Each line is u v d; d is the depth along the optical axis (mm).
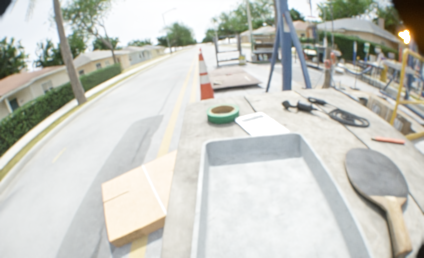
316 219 187
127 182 1386
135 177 1428
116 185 1370
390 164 203
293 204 217
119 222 1037
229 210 233
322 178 218
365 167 222
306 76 1283
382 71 2826
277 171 278
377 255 111
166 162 1541
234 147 328
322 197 210
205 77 2053
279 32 1536
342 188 218
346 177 232
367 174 208
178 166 342
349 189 211
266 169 287
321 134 350
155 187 1291
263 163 301
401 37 3121
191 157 360
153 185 1313
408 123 1371
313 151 248
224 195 258
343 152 284
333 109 435
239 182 275
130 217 1069
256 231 198
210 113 476
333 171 252
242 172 293
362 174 212
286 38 1418
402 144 242
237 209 232
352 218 139
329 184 198
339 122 377
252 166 300
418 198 126
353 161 245
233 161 321
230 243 191
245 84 3313
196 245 162
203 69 2003
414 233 93
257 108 519
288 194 234
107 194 1284
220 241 196
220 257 178
